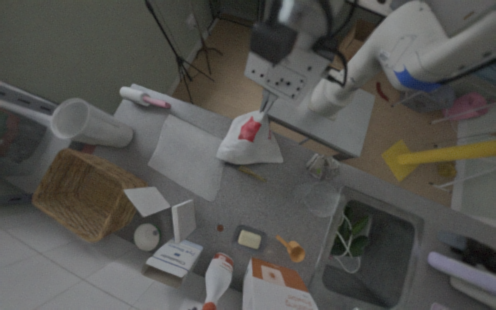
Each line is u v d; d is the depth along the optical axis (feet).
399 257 1.416
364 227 1.900
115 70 2.773
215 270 1.024
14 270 0.654
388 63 0.695
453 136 4.827
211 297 0.810
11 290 0.577
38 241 0.867
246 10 5.085
